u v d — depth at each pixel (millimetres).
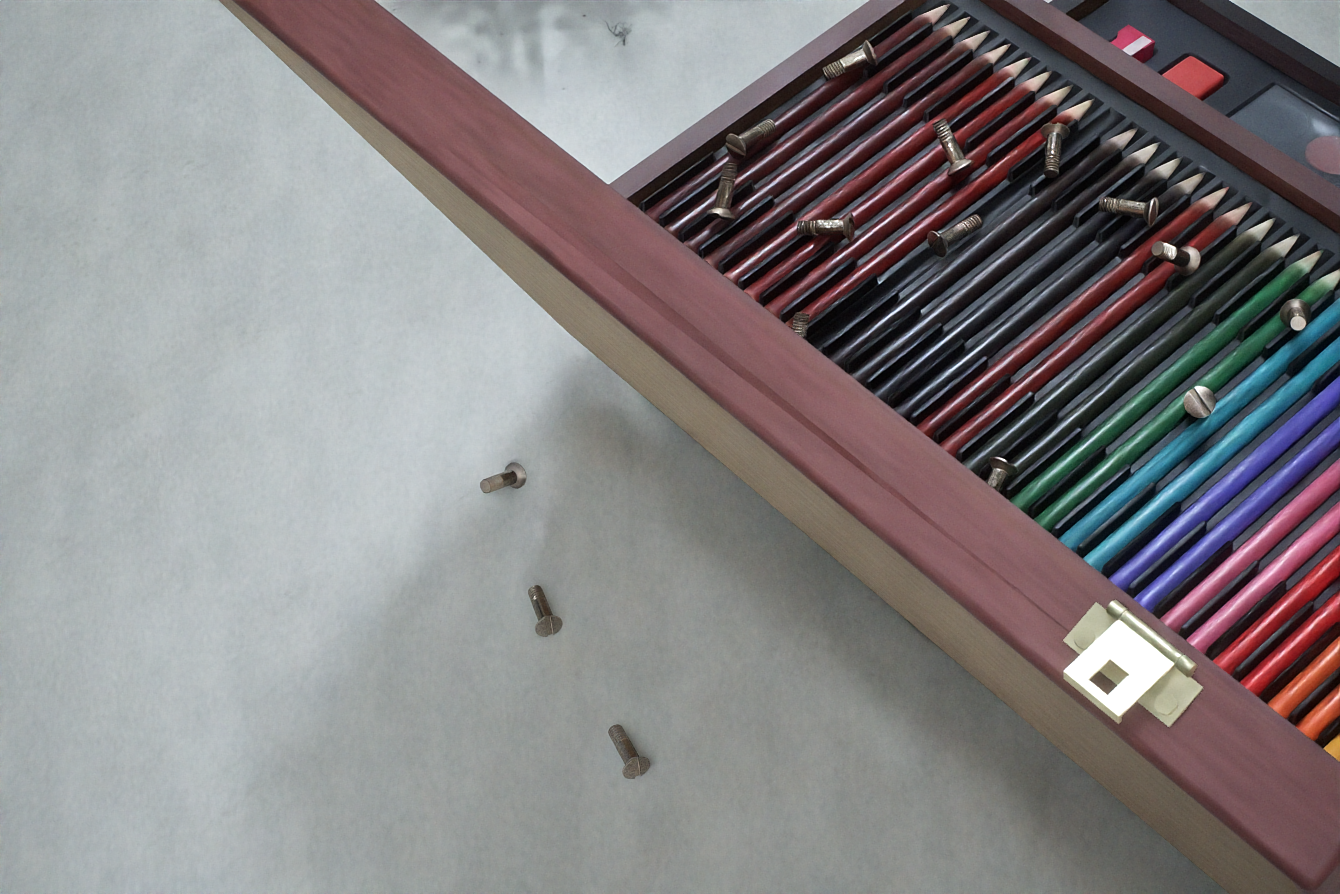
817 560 827
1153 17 991
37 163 969
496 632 809
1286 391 742
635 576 824
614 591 820
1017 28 856
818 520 625
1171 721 432
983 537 459
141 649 808
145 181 960
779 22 1016
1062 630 447
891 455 472
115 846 758
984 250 789
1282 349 753
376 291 917
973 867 746
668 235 510
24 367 895
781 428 484
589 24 1018
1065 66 843
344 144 972
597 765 774
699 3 1026
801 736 779
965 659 692
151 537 840
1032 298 775
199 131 979
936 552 462
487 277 920
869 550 551
